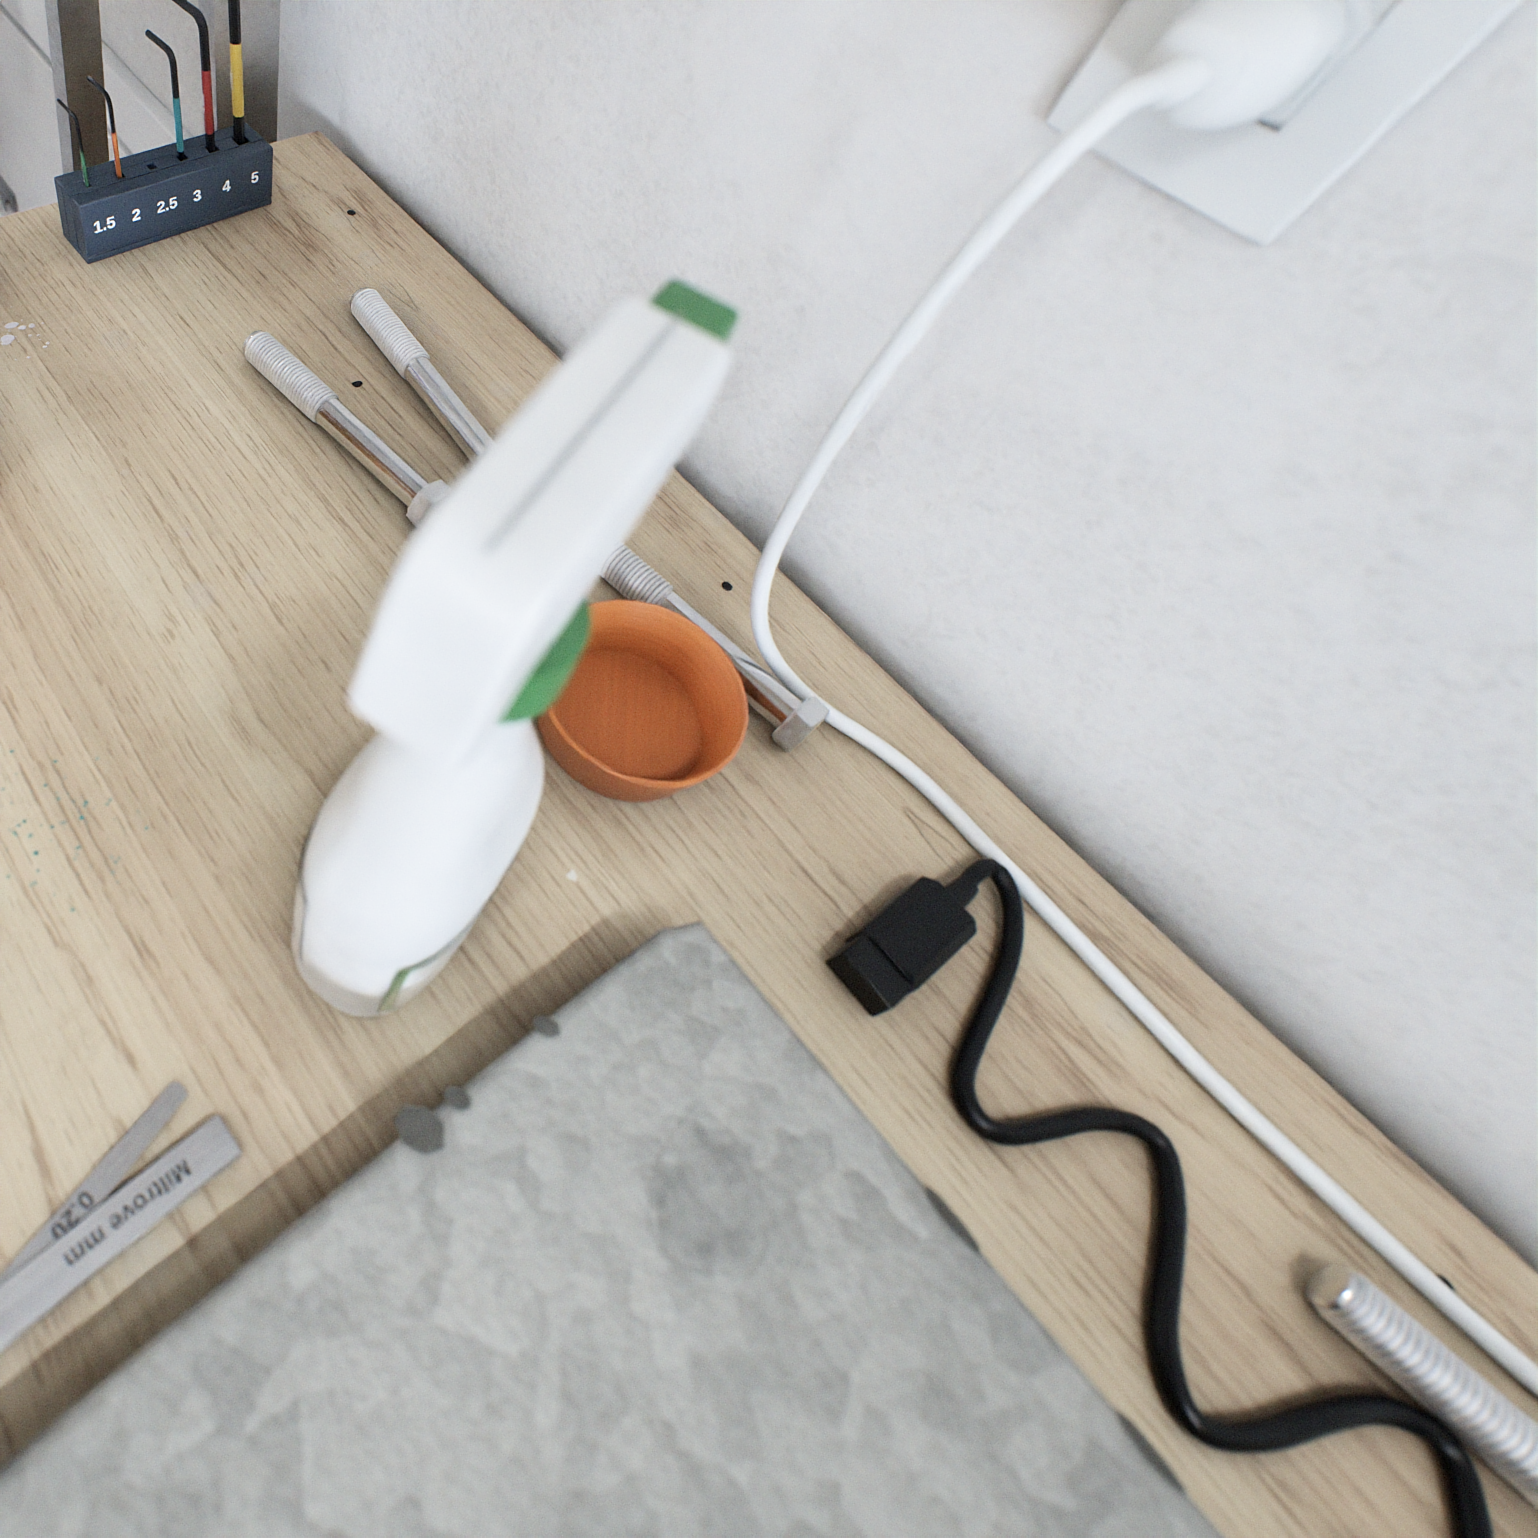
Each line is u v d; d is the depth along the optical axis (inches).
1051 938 14.12
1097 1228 12.09
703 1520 8.84
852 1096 12.62
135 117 32.70
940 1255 10.19
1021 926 13.85
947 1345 9.77
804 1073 11.05
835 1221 10.25
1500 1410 11.00
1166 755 13.89
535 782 10.53
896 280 14.23
